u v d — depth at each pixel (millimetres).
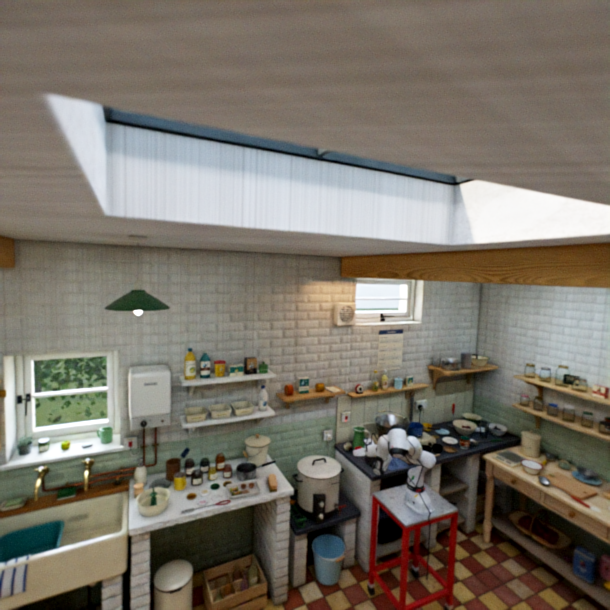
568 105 334
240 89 322
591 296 3094
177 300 2704
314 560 2900
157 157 1208
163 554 2822
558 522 3357
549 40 246
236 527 3063
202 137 1262
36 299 2331
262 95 332
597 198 696
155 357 2671
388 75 292
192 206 1270
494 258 1885
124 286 2542
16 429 2524
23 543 2276
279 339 3086
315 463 2986
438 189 1741
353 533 3029
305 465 2963
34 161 566
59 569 2027
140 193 1196
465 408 4129
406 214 1672
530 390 3574
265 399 2926
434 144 440
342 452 3278
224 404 2892
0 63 297
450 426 3889
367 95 326
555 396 3361
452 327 3942
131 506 2354
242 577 2820
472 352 4113
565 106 336
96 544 2093
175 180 1238
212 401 2882
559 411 3292
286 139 440
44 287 2343
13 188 772
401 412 3722
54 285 2366
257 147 1348
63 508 2397
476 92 315
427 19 228
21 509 2315
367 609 2669
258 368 3026
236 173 1325
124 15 234
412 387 3644
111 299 2515
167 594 2375
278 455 3174
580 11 221
